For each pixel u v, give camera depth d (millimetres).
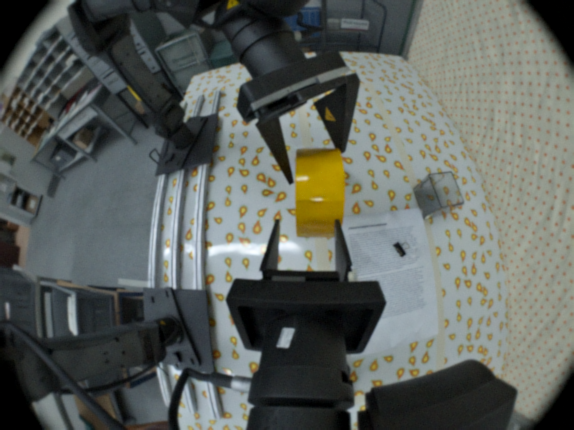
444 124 466
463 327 299
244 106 151
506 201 311
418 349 305
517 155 248
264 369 84
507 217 311
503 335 260
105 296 742
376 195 417
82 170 1795
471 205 382
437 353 292
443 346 295
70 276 1316
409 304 339
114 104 1595
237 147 494
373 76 550
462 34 257
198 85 624
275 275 134
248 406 300
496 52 185
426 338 309
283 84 132
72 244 1437
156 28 900
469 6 165
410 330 321
